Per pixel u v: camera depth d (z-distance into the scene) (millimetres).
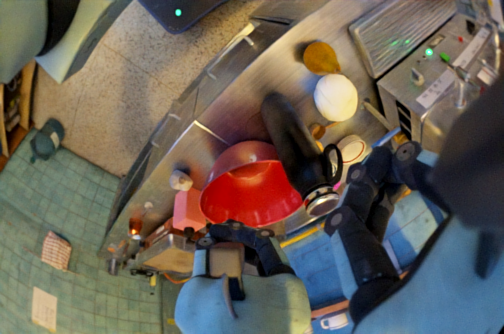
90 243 1109
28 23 51
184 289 129
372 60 359
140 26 843
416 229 442
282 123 332
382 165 115
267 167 584
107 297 940
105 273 1063
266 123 386
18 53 63
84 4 115
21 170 770
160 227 728
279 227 621
